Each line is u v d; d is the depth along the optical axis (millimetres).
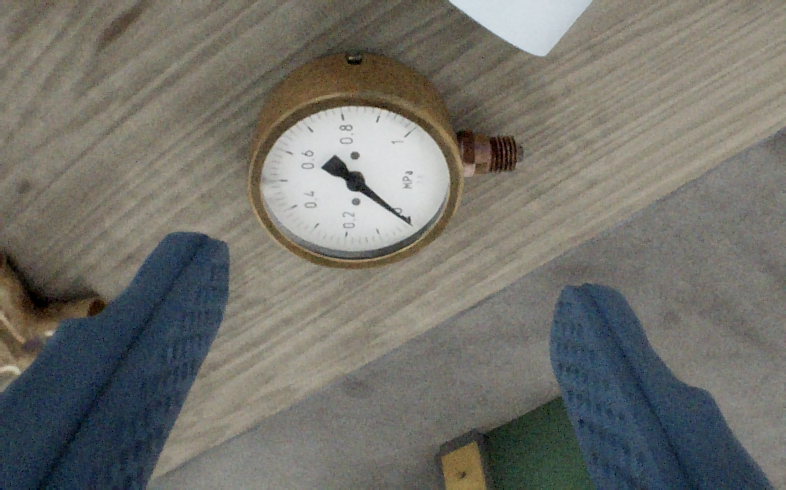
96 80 182
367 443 1657
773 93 235
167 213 216
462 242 250
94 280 227
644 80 222
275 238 196
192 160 206
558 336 124
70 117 187
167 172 207
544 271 1393
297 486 1731
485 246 254
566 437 1589
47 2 164
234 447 1576
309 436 1597
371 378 1501
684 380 1751
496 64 208
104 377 68
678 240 1415
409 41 197
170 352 81
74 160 196
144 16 174
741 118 239
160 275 93
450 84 209
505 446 1661
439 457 1729
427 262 253
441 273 258
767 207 1408
